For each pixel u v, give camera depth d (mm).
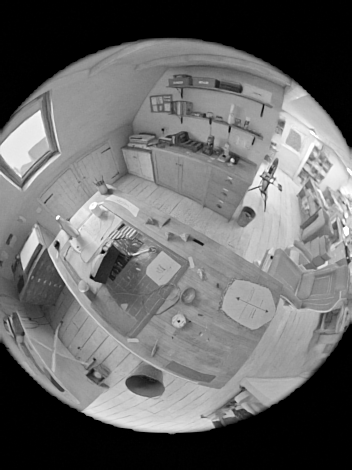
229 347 496
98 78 323
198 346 522
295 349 726
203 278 711
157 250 796
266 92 330
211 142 1314
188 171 1658
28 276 795
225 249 788
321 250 1000
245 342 495
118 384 776
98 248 809
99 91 543
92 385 552
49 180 1214
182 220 1987
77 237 853
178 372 434
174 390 775
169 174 1921
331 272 479
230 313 599
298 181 2532
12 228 826
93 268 574
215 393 663
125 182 2469
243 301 624
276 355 825
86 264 755
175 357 492
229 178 1348
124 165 2470
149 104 1315
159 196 2236
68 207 1806
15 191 616
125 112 1328
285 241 1755
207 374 409
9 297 555
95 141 1528
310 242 1373
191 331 571
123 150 1985
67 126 726
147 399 637
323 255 937
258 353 953
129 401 559
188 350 513
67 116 579
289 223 1933
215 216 2010
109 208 971
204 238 828
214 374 403
